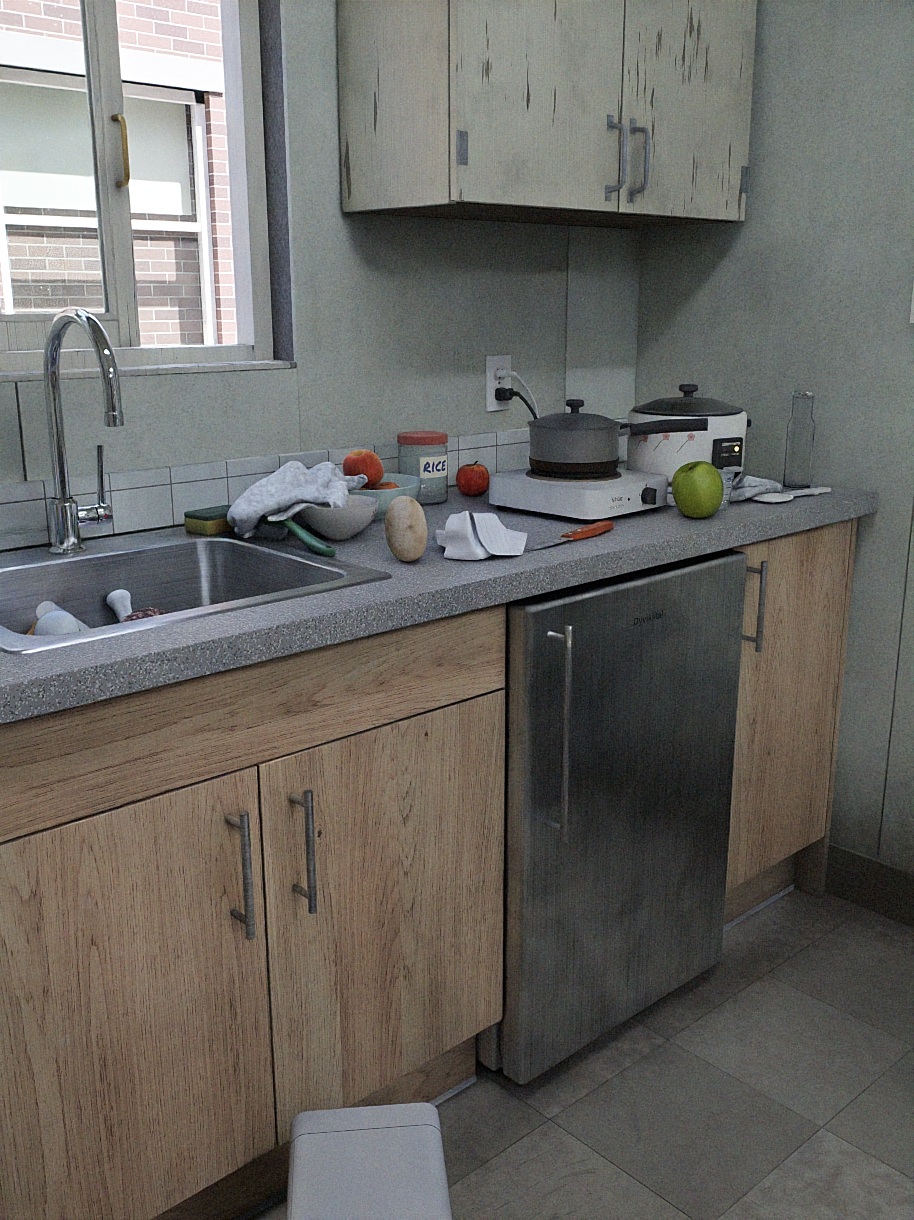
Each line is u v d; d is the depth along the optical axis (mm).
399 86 1908
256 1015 1512
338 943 1586
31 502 1781
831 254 2301
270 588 1769
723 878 2164
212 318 7533
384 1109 1457
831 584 2306
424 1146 1394
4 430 1751
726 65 2244
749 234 2428
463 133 1839
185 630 1345
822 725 2392
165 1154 1455
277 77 1976
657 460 2270
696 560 1944
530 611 1664
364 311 2157
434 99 1853
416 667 1586
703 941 2159
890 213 2198
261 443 2061
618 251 2594
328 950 1576
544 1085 1937
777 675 2233
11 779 1222
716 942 2192
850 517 2226
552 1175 1738
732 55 2250
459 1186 1717
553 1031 1894
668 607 1884
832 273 2306
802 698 2315
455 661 1634
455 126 1832
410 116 1901
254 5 1972
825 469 2394
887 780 2415
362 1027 1649
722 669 2026
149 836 1350
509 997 1847
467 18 1803
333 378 2139
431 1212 1293
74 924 1305
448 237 2258
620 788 1890
